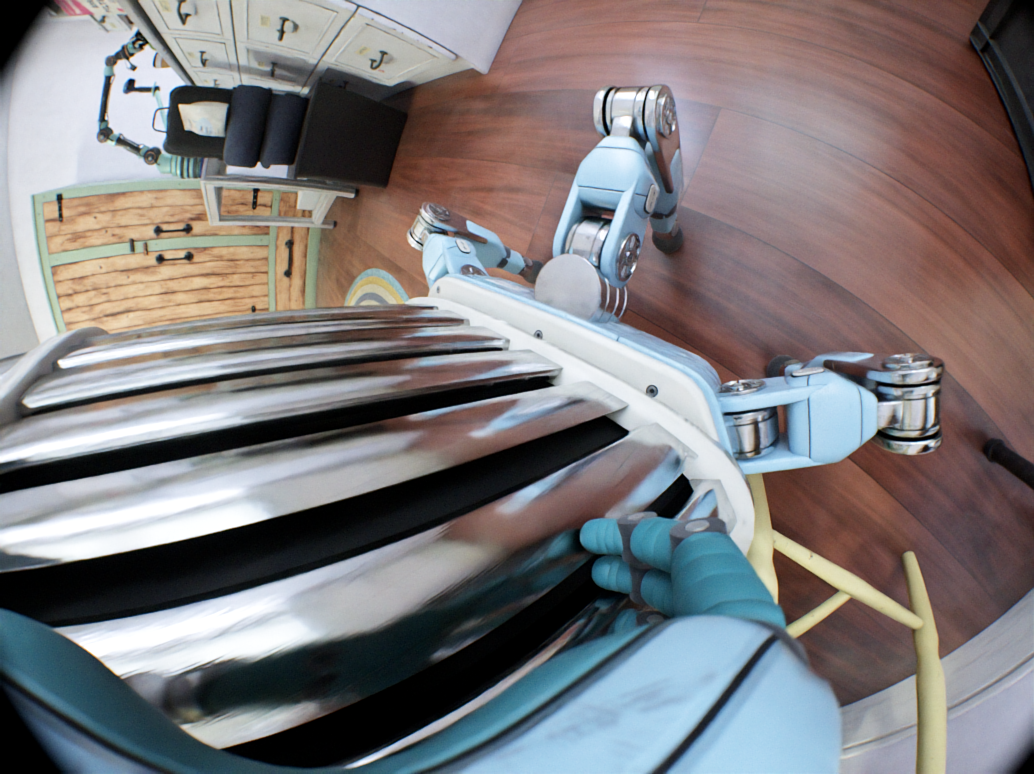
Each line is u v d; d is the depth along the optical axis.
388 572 0.055
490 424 0.118
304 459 0.070
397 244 0.878
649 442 0.144
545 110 0.457
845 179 0.209
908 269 0.182
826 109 0.187
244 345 0.109
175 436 0.054
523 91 0.474
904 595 0.182
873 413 0.114
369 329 0.186
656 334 0.436
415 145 0.744
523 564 0.071
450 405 0.160
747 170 0.292
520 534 0.078
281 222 1.060
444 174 0.675
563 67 0.405
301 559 0.061
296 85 0.570
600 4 0.307
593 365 0.202
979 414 0.123
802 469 0.319
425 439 0.098
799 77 0.189
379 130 0.718
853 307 0.247
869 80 0.122
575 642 0.060
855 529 0.261
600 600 0.076
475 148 0.590
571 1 0.334
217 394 0.074
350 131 0.650
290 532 0.066
